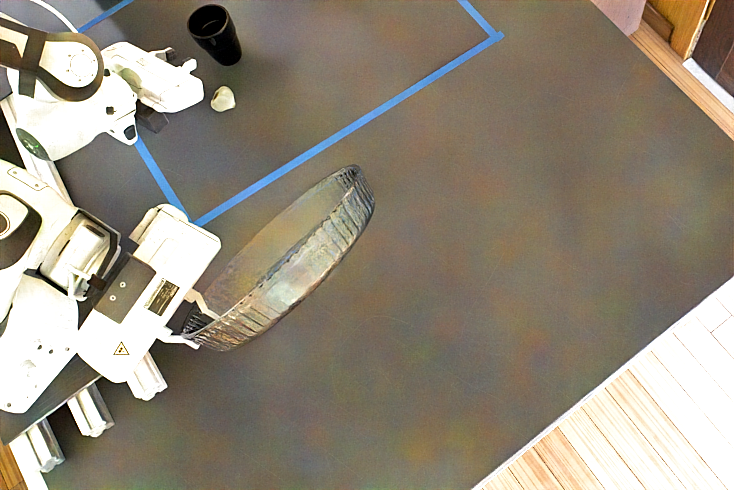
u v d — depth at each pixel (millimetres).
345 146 1211
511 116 1234
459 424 1027
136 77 1087
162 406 1038
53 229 694
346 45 1295
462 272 1119
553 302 1099
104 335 729
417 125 1227
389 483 995
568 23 1312
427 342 1075
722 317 1849
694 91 2126
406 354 1068
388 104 1244
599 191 1175
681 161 1196
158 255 758
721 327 1838
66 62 883
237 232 1148
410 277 1116
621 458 1714
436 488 992
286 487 993
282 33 1306
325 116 1235
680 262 1124
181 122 1232
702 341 1824
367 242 1140
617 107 1239
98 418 990
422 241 1141
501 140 1215
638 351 1068
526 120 1230
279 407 1038
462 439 1018
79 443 1014
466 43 1296
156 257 757
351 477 999
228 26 1192
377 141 1215
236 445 1016
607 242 1138
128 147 1213
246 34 1306
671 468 1701
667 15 2127
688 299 1100
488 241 1140
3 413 984
